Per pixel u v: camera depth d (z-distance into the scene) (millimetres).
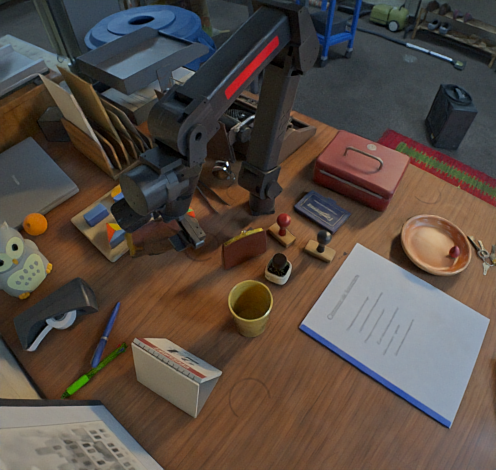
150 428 514
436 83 2511
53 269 690
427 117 2167
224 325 617
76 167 877
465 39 2772
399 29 3151
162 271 685
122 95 1041
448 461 472
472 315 612
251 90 2376
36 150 892
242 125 763
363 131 2121
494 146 2052
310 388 549
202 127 408
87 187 831
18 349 587
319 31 2516
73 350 588
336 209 757
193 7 2706
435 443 489
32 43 3157
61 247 723
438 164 1934
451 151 2013
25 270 621
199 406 533
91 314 630
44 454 314
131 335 606
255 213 760
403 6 3001
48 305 579
